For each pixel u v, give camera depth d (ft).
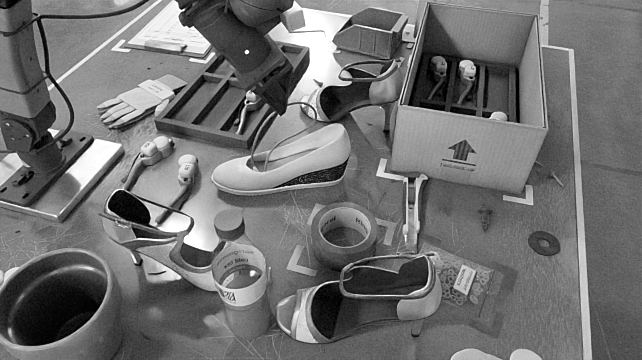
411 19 9.841
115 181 2.945
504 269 2.483
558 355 2.164
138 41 4.096
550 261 2.519
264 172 2.756
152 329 2.261
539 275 2.460
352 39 3.911
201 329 2.260
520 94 3.348
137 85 3.661
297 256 2.546
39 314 2.114
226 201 2.826
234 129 3.248
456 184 2.914
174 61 3.896
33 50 2.373
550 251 2.551
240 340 2.221
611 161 6.862
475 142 2.673
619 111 7.671
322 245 2.404
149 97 3.450
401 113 2.675
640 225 6.042
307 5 10.299
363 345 2.201
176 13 4.446
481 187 2.896
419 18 3.974
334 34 4.190
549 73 3.750
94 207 2.798
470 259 2.531
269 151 2.895
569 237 2.629
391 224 2.695
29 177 2.849
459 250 2.571
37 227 2.695
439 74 3.548
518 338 2.222
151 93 3.488
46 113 2.664
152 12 4.492
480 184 2.875
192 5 2.083
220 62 3.834
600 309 5.228
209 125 3.279
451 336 2.230
